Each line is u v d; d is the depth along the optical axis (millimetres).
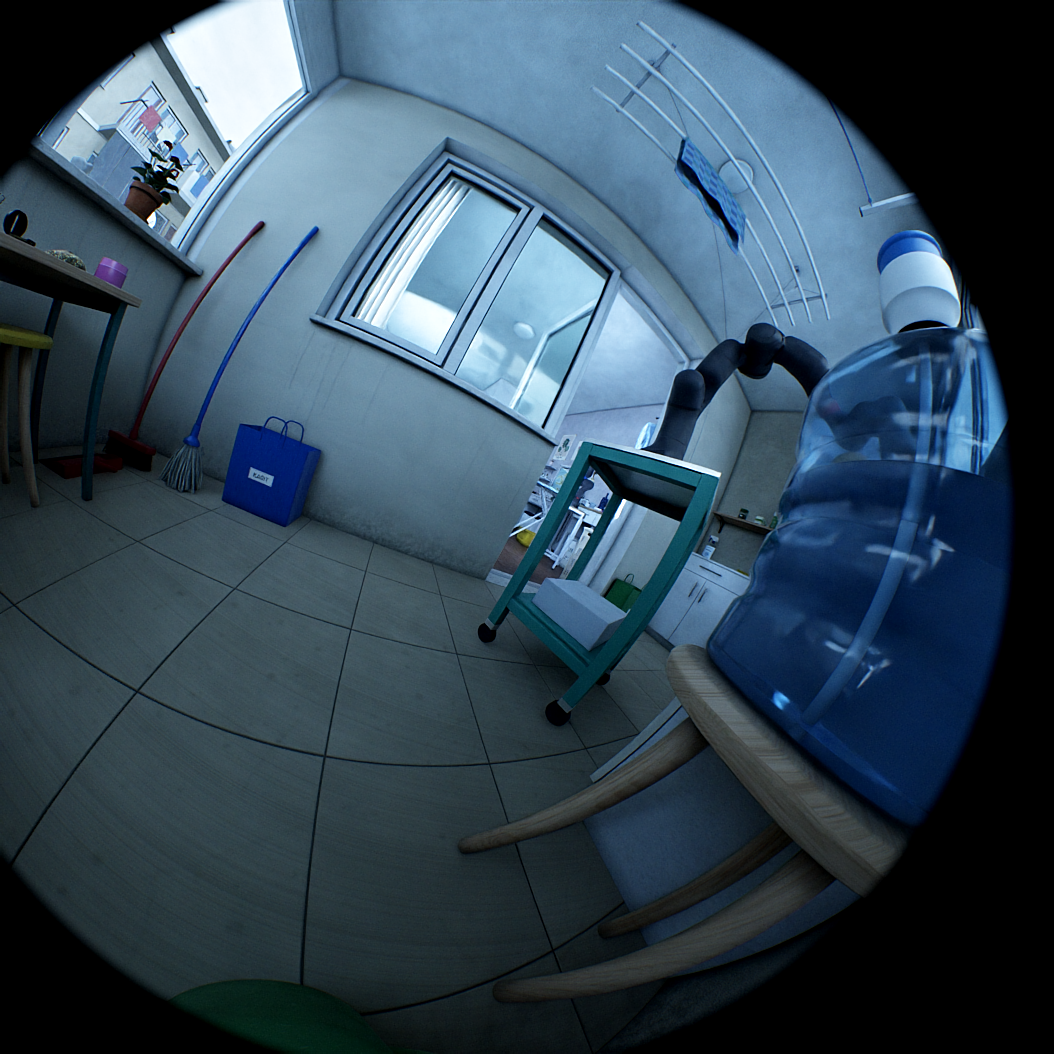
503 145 627
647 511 1522
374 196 675
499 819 278
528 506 4560
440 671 602
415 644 663
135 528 431
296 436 975
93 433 329
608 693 764
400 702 461
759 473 1427
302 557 789
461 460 1160
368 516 1150
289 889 103
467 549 1308
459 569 1335
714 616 1300
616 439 3346
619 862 187
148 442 787
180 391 772
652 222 767
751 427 1539
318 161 533
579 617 642
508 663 751
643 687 884
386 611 747
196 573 465
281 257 700
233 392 848
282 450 819
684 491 572
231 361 803
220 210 514
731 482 1674
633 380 2621
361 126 477
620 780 148
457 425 1107
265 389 882
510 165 687
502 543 1340
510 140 614
